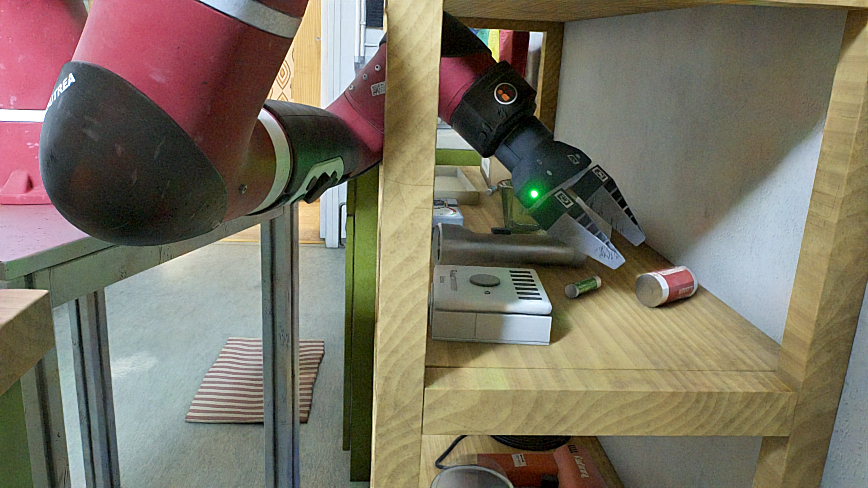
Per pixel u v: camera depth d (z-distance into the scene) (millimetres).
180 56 350
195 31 347
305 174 561
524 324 587
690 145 811
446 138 1493
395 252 480
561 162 724
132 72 351
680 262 829
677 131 847
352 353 1615
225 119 379
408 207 472
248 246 3580
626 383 534
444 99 726
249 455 1793
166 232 398
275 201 547
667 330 639
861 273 511
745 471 673
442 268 661
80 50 366
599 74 1154
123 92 351
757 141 668
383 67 740
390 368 503
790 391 535
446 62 717
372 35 3368
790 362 547
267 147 495
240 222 849
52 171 369
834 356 528
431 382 519
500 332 589
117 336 2450
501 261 791
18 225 639
